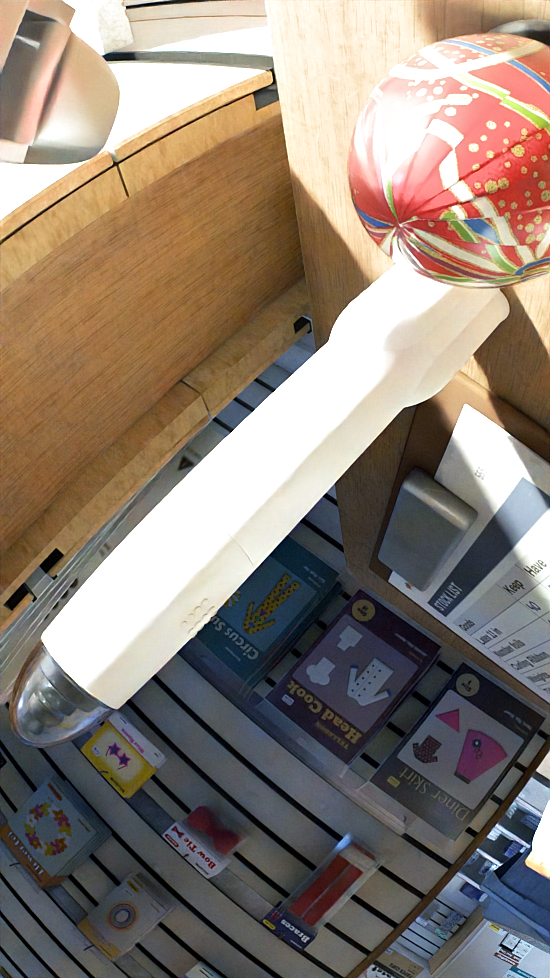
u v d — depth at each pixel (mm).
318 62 121
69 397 186
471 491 223
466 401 186
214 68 161
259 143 186
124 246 169
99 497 208
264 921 979
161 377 219
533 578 238
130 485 220
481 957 3784
